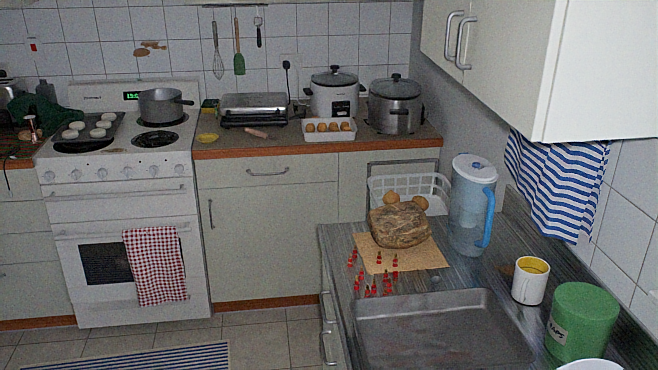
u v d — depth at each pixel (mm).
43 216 2255
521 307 1334
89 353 2440
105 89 2568
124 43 2553
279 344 2492
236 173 2285
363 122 2490
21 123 2404
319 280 2589
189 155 2194
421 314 1307
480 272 1462
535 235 1543
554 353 1185
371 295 1375
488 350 1201
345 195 2401
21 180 2174
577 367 887
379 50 2729
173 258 2316
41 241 2305
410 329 1260
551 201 1305
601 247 1259
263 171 2297
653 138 1071
